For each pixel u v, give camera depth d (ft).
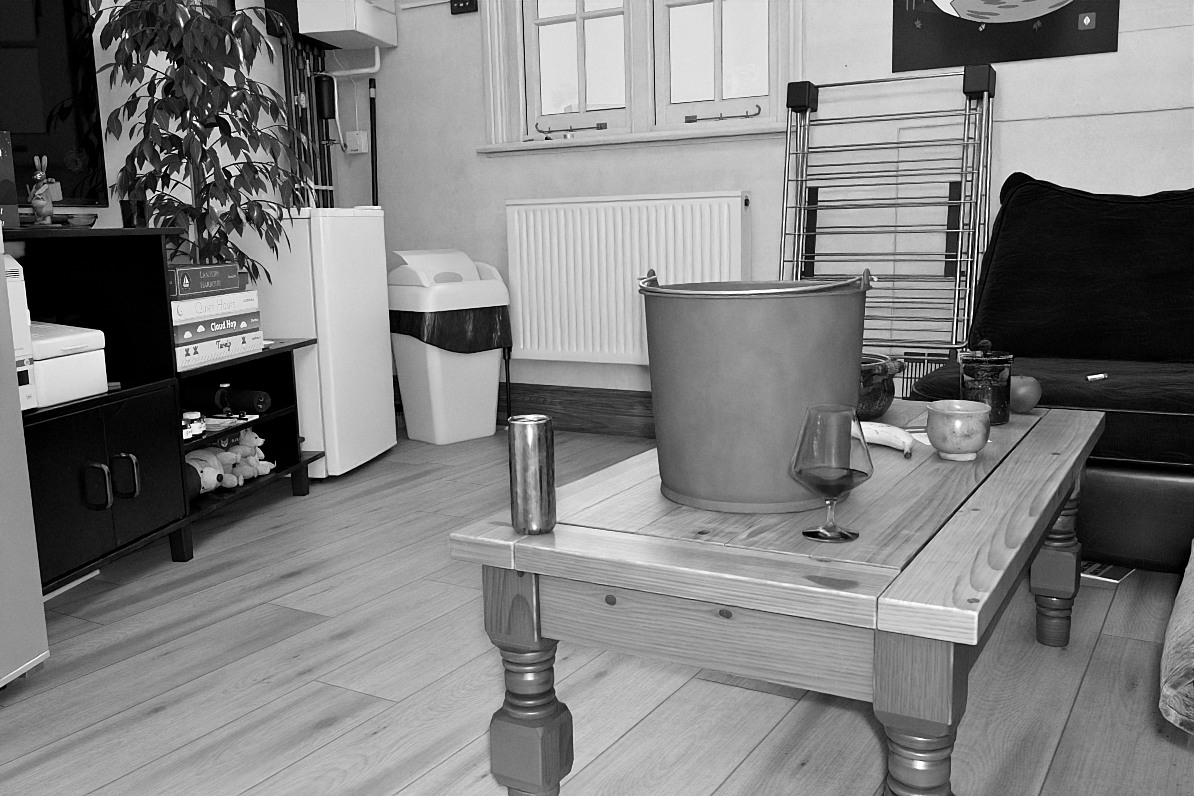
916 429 5.923
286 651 6.652
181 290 8.356
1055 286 9.030
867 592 3.411
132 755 5.378
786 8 11.359
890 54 10.617
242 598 7.635
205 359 8.724
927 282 10.767
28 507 6.062
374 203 14.155
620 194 12.611
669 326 4.344
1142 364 8.535
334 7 12.622
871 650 3.516
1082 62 9.766
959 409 5.313
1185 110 9.413
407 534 9.113
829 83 10.967
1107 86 9.693
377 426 11.818
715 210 11.649
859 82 10.647
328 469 10.933
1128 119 9.647
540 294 12.973
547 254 12.839
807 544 3.912
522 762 4.291
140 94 10.423
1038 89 9.985
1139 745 5.204
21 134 7.817
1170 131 9.495
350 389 11.135
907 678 3.441
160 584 7.988
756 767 5.094
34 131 7.949
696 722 5.566
